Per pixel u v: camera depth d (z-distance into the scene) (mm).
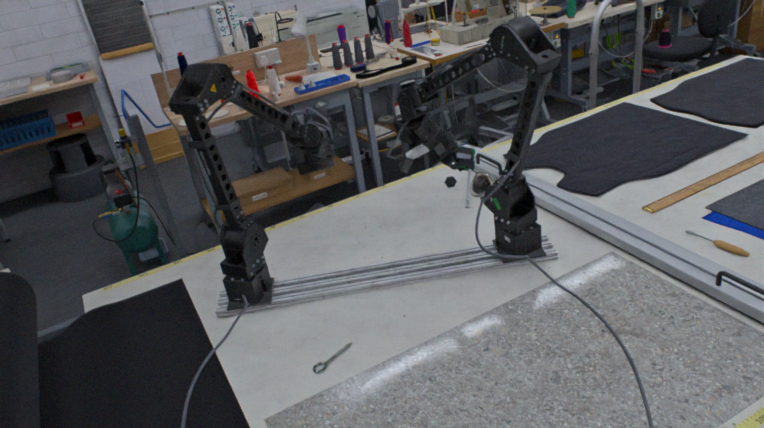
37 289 3530
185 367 1389
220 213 3611
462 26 4015
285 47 3784
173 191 4496
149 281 1740
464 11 3952
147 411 1281
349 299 1531
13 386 1140
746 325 1258
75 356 1498
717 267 1376
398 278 1545
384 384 1254
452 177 1983
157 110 5019
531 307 1403
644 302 1364
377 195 2015
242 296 1520
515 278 1512
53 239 4074
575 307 1381
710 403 1100
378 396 1227
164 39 4892
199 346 1449
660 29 5427
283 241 1834
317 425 1183
